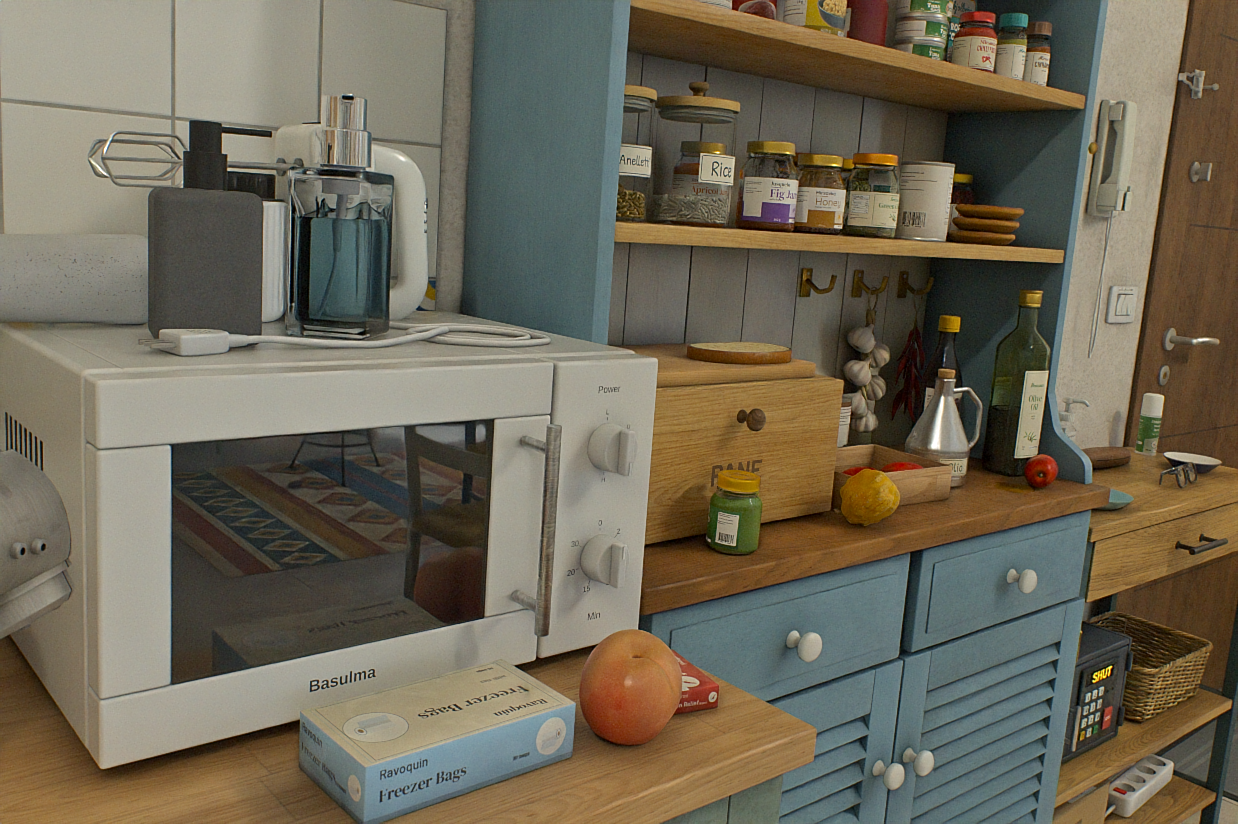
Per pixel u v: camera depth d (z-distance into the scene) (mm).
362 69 1178
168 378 693
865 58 1318
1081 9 1648
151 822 679
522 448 878
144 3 1030
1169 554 1968
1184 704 2277
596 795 746
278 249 984
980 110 1758
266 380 732
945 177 1554
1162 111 2347
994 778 1645
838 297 1731
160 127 1058
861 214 1454
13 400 842
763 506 1313
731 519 1193
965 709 1539
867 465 1632
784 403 1305
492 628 890
